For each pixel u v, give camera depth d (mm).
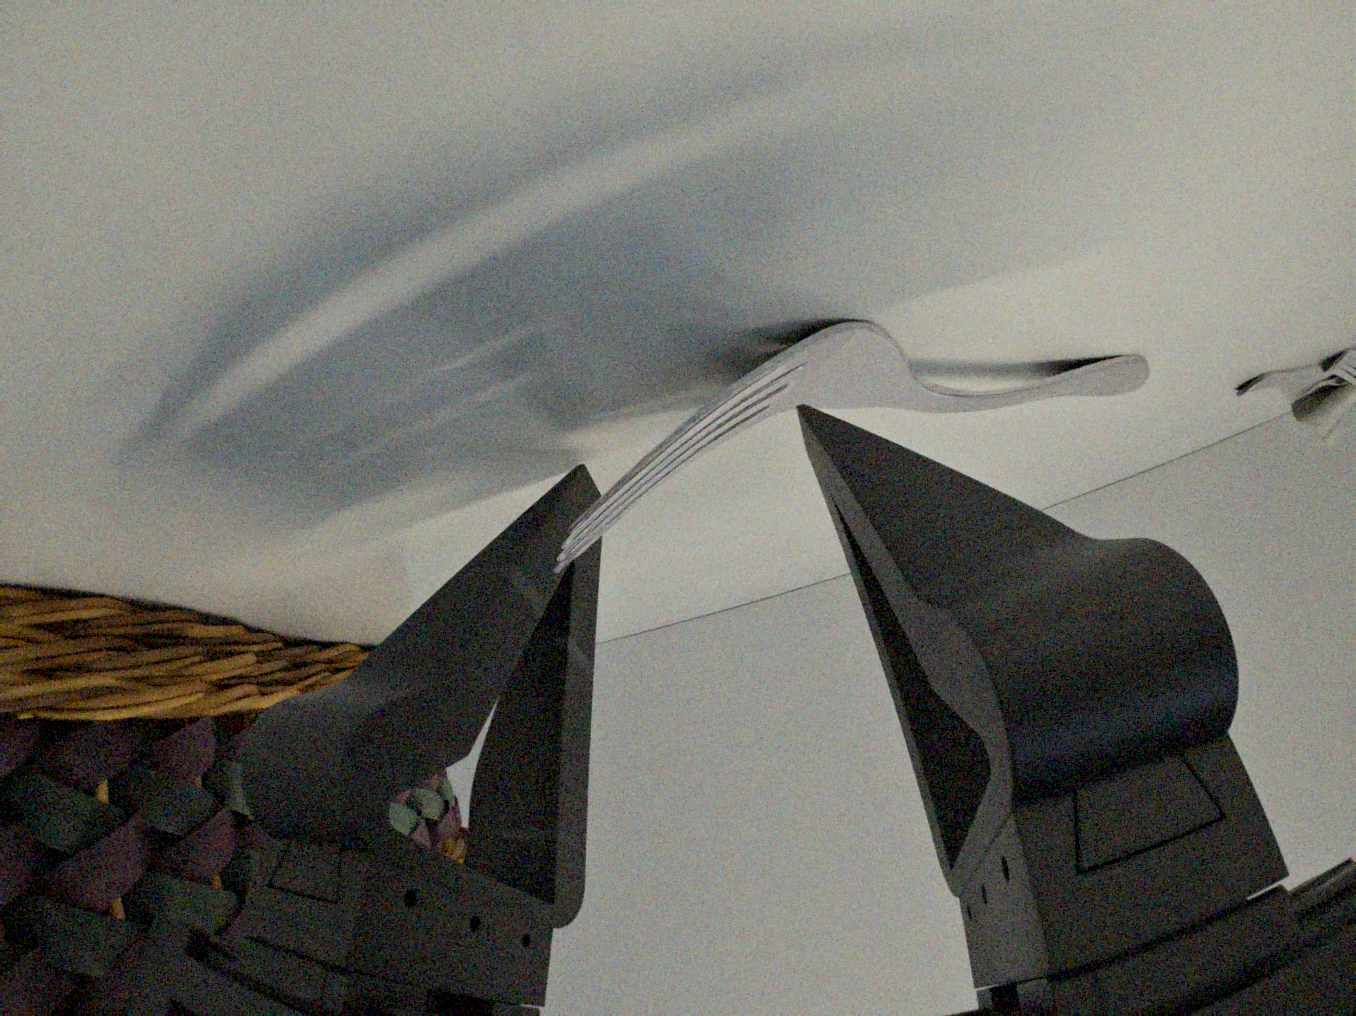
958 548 52
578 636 94
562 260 60
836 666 466
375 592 173
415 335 65
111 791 92
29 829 65
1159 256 79
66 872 67
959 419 148
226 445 72
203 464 74
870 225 65
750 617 497
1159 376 153
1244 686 343
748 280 71
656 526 178
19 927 51
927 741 66
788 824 445
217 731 142
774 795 455
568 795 81
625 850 478
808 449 99
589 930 467
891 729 440
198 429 66
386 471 97
